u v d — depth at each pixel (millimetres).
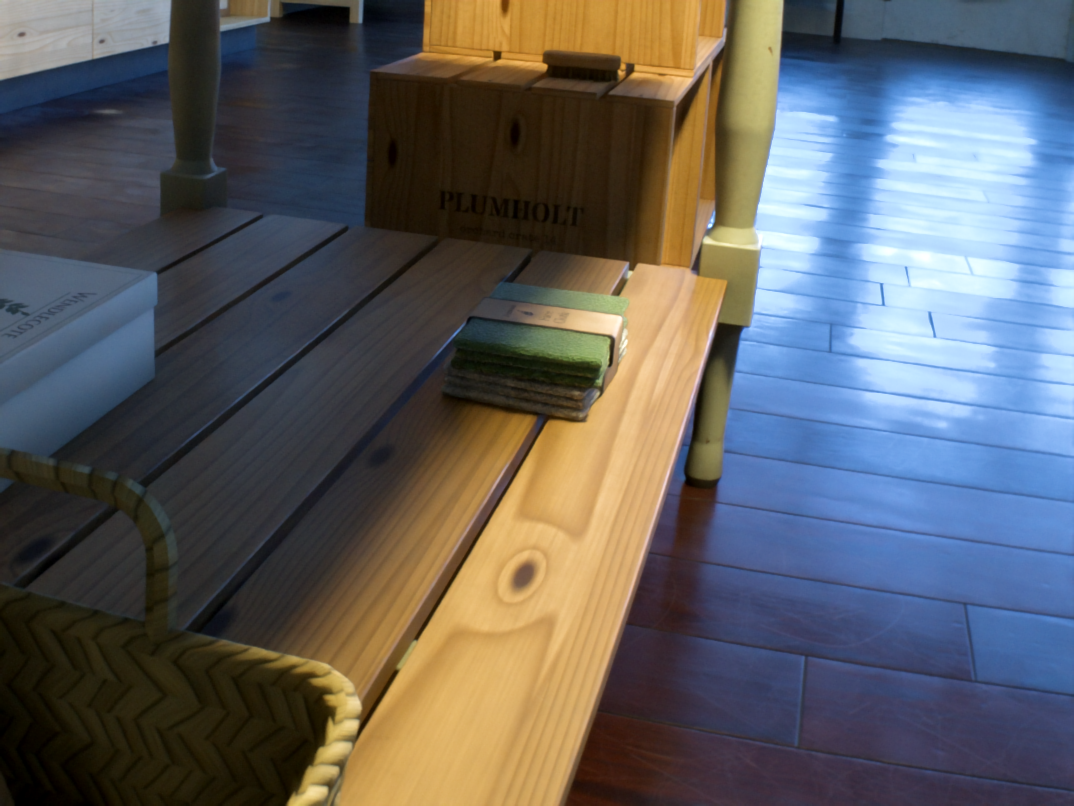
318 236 1275
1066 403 1495
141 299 856
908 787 799
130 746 411
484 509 735
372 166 1487
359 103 3406
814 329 1750
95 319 796
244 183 2455
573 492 750
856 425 1421
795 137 3233
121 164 2573
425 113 1449
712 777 817
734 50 1141
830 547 1138
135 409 839
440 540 687
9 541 657
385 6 6213
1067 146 3365
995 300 1913
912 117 3687
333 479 773
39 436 746
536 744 515
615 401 890
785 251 2146
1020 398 1509
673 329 1045
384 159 1479
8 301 798
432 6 1623
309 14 5681
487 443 814
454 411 863
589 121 1388
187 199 1362
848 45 5660
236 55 4249
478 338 870
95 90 3456
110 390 830
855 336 1726
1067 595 1044
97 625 407
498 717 533
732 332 1208
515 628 604
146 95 3403
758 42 1129
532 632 600
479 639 593
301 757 385
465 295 1111
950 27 5919
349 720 362
